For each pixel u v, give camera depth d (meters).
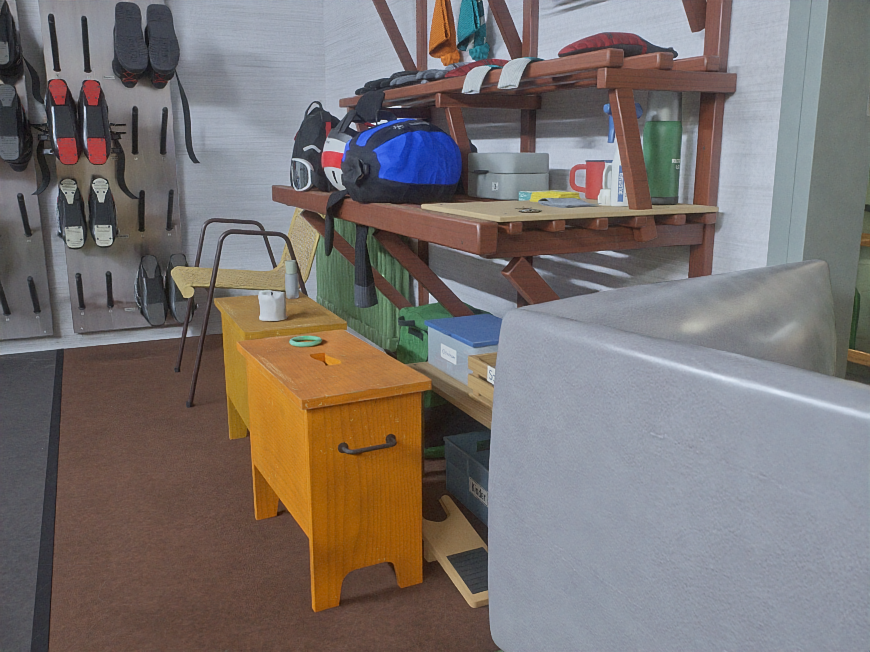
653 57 1.416
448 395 1.860
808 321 1.099
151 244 3.638
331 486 1.514
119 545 1.817
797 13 1.354
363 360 1.693
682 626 0.718
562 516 0.832
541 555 0.869
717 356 0.684
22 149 3.009
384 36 3.111
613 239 1.488
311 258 2.875
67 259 3.504
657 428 0.719
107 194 3.249
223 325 2.383
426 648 1.439
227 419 2.659
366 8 3.264
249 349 1.789
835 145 1.369
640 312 0.939
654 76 1.412
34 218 3.418
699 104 1.589
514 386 0.879
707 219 1.522
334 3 3.638
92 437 2.497
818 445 0.598
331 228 2.006
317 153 2.422
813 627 0.612
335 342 1.851
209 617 1.536
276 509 1.955
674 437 0.704
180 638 1.471
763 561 0.641
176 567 1.720
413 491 1.603
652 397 0.722
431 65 2.736
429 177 1.802
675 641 0.727
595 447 0.782
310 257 2.879
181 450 2.387
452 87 1.911
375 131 1.773
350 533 1.553
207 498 2.059
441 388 1.907
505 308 2.412
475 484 1.931
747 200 1.498
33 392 2.962
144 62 3.114
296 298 2.395
